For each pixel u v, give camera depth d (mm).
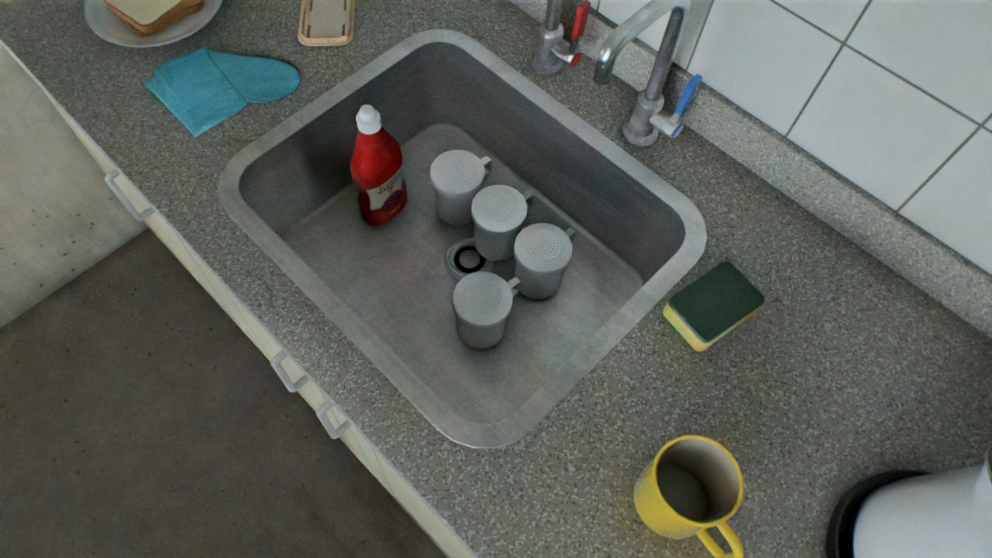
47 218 1658
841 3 697
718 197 897
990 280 764
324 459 1629
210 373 1725
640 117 900
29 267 1713
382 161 948
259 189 955
